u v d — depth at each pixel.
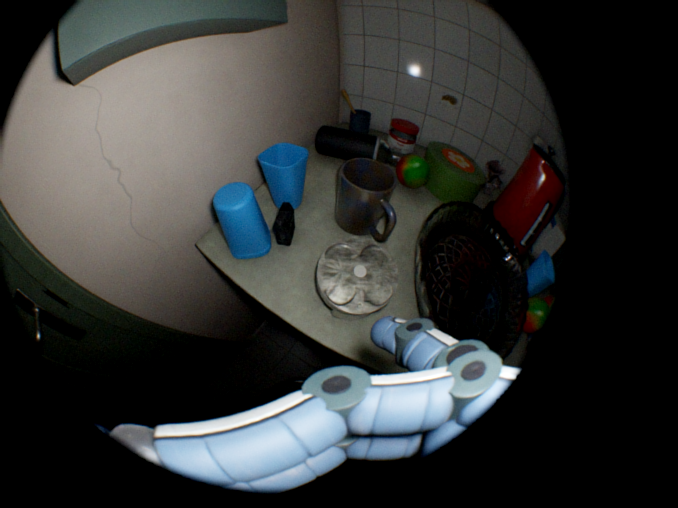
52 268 0.076
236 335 0.634
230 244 0.234
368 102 0.489
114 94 0.111
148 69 0.128
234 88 0.240
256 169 0.366
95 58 0.050
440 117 0.355
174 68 0.153
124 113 0.132
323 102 0.473
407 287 0.189
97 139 0.116
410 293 0.182
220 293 0.426
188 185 0.251
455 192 0.249
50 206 0.078
